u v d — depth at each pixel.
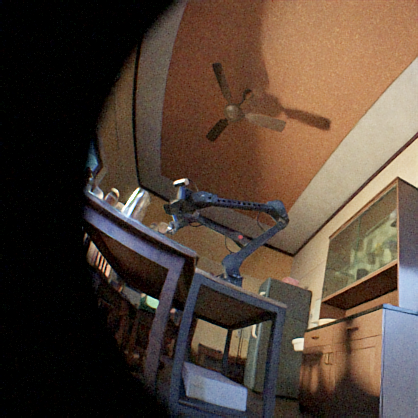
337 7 1.819
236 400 0.658
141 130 2.701
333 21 1.935
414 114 2.781
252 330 3.197
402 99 2.637
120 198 2.921
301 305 3.486
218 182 3.664
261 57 2.178
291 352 3.011
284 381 2.713
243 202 1.194
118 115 1.991
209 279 0.733
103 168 2.172
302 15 1.860
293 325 3.249
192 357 3.026
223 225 4.637
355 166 3.426
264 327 2.980
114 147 2.212
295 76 2.395
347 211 3.808
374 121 2.874
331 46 2.148
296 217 4.345
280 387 2.631
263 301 0.840
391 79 2.441
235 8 1.677
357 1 1.776
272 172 3.507
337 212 4.089
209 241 4.308
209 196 1.086
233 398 0.655
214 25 1.775
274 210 1.253
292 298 3.458
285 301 3.369
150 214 3.637
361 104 2.688
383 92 2.578
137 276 1.371
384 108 2.735
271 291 3.316
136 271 1.265
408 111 2.754
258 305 0.819
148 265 1.097
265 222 4.479
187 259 0.928
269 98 2.588
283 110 2.726
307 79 2.433
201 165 3.361
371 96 2.607
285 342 3.042
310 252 4.502
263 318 0.957
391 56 2.236
